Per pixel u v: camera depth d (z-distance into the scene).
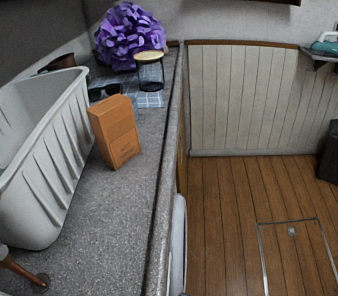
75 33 1.086
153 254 0.329
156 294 0.278
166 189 0.429
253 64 1.324
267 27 1.161
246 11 1.111
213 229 1.355
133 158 0.537
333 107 1.456
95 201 0.443
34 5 0.708
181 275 0.575
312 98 1.433
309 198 1.441
